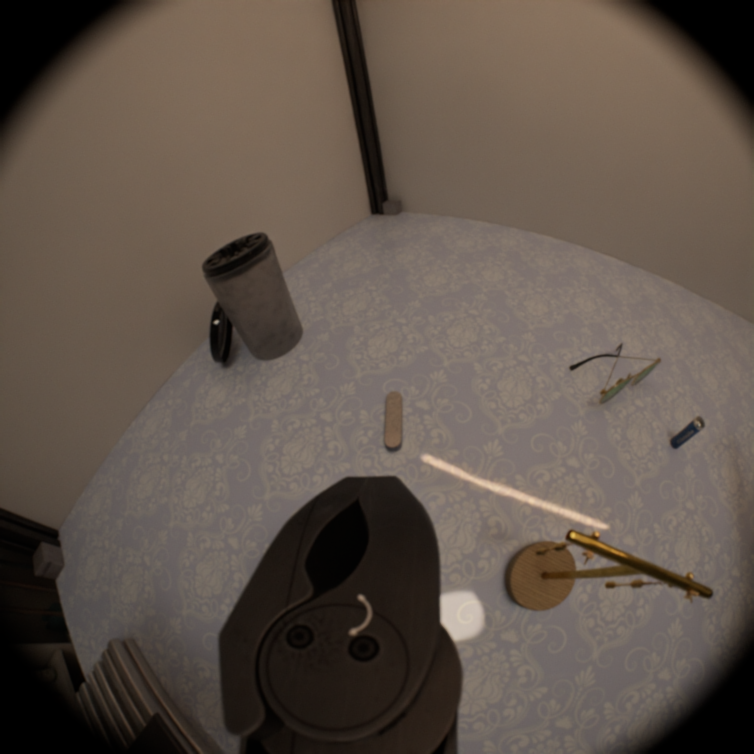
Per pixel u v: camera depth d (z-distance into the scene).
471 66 0.297
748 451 0.140
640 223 0.350
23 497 0.149
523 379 0.281
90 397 0.249
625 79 0.172
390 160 0.569
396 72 0.364
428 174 0.557
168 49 0.127
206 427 0.298
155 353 0.339
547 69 0.236
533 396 0.266
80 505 0.226
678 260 0.335
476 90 0.337
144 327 0.309
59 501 0.203
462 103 0.375
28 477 0.159
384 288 0.425
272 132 0.345
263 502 0.232
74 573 0.157
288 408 0.301
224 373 0.355
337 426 0.278
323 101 0.384
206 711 0.090
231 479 0.250
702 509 0.134
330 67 0.340
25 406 0.157
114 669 0.083
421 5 0.214
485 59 0.273
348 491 0.123
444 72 0.329
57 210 0.136
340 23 0.267
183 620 0.148
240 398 0.320
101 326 0.245
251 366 0.355
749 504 0.108
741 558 0.084
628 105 0.204
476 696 0.102
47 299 0.163
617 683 0.075
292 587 0.066
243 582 0.180
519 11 0.166
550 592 0.136
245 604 0.058
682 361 0.249
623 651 0.090
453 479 0.227
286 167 0.411
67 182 0.131
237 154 0.318
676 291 0.352
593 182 0.360
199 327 0.401
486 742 0.073
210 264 0.252
